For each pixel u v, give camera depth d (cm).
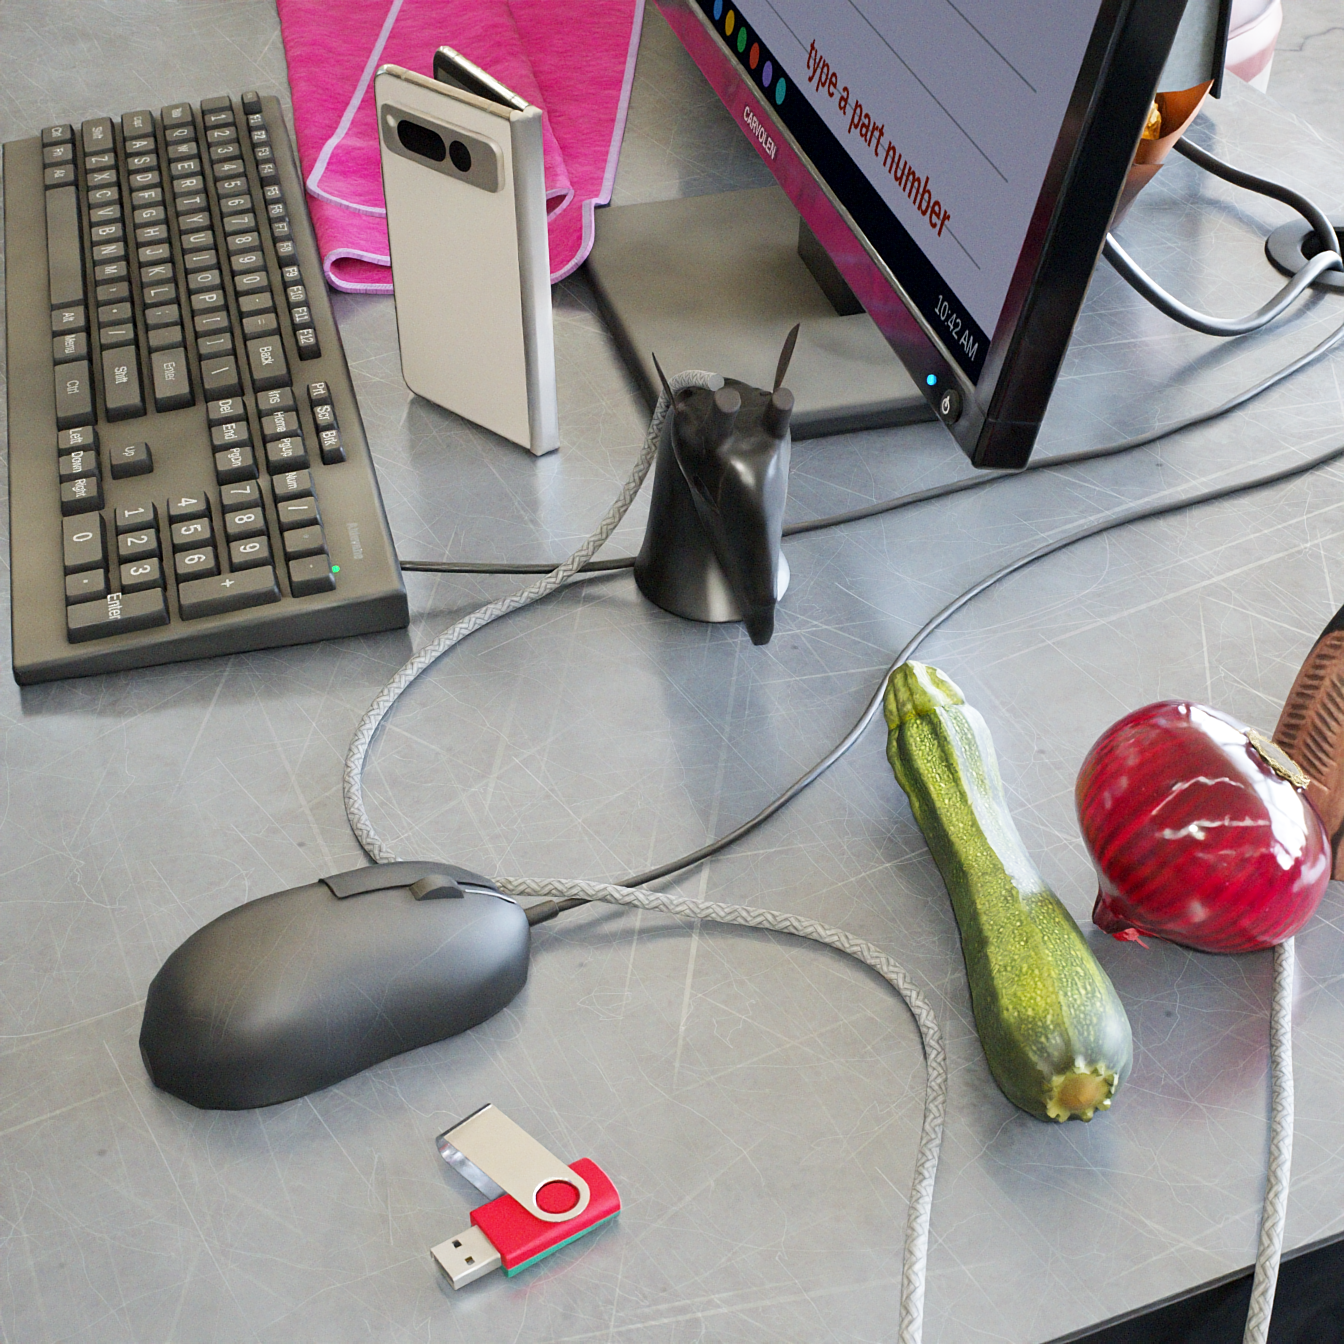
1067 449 89.9
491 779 74.5
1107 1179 60.9
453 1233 59.9
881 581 83.0
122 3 129.2
